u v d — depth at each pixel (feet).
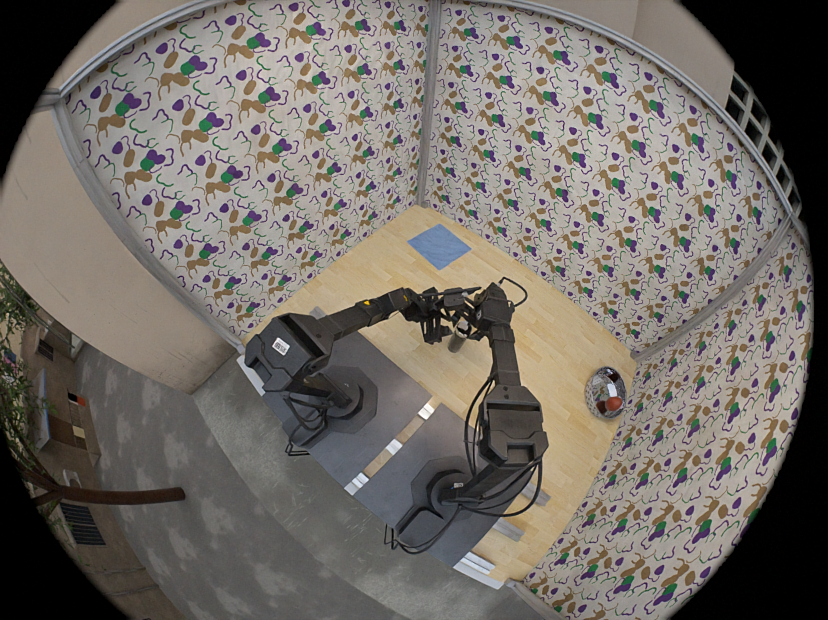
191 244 1.636
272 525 10.135
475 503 1.507
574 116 1.613
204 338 4.379
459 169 3.107
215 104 1.079
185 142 1.098
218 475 11.302
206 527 9.059
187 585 5.268
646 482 1.156
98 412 11.134
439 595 2.763
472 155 2.812
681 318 1.812
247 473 4.049
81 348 13.794
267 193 1.974
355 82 1.773
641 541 0.673
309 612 6.687
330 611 6.970
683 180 1.103
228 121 1.254
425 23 1.584
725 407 0.682
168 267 1.545
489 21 1.306
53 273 1.054
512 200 2.882
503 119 2.179
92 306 1.900
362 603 7.594
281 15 0.828
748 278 0.729
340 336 1.350
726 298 1.095
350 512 3.838
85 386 11.956
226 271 2.104
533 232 2.971
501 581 1.411
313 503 3.881
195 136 1.131
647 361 2.389
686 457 0.869
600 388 2.488
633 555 0.618
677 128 0.844
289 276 2.883
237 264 2.171
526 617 5.824
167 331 3.485
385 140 2.617
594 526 1.320
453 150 2.942
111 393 12.506
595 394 2.455
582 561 1.032
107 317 2.227
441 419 2.281
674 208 1.349
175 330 3.643
